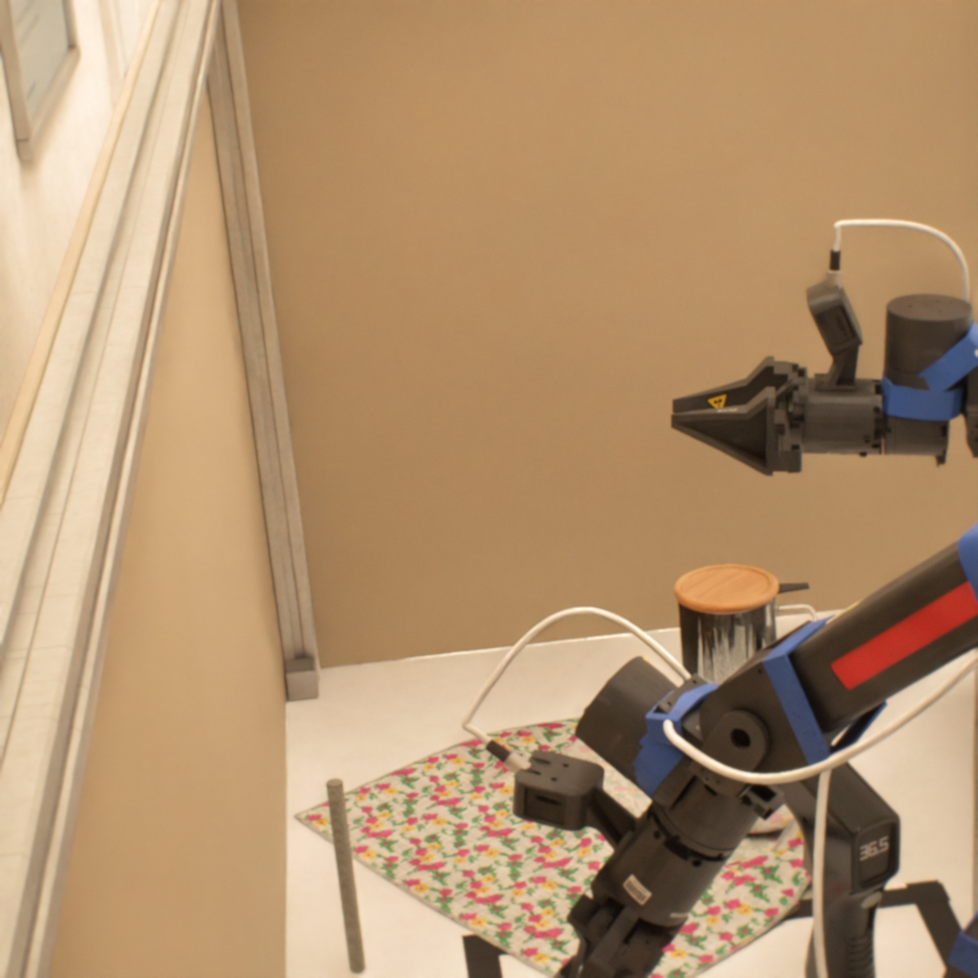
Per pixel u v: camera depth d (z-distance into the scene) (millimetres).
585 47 1894
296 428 1995
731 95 1919
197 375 1431
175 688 1096
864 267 1983
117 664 889
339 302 1957
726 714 1283
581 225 1949
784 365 1754
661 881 1355
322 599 2056
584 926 1375
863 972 1508
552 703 1978
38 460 694
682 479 2041
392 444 2008
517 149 1921
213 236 1725
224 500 1545
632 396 2009
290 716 1998
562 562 2061
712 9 1891
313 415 1992
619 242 1957
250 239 1907
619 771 1357
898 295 1994
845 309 1664
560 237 1951
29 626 598
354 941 1612
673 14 1890
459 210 1936
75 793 549
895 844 1465
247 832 1434
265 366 1948
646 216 1951
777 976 1575
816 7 1897
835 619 1265
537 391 2000
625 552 2062
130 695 920
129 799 881
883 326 2004
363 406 1993
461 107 1904
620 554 2063
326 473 2013
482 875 1726
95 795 792
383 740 1942
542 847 1756
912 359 1667
